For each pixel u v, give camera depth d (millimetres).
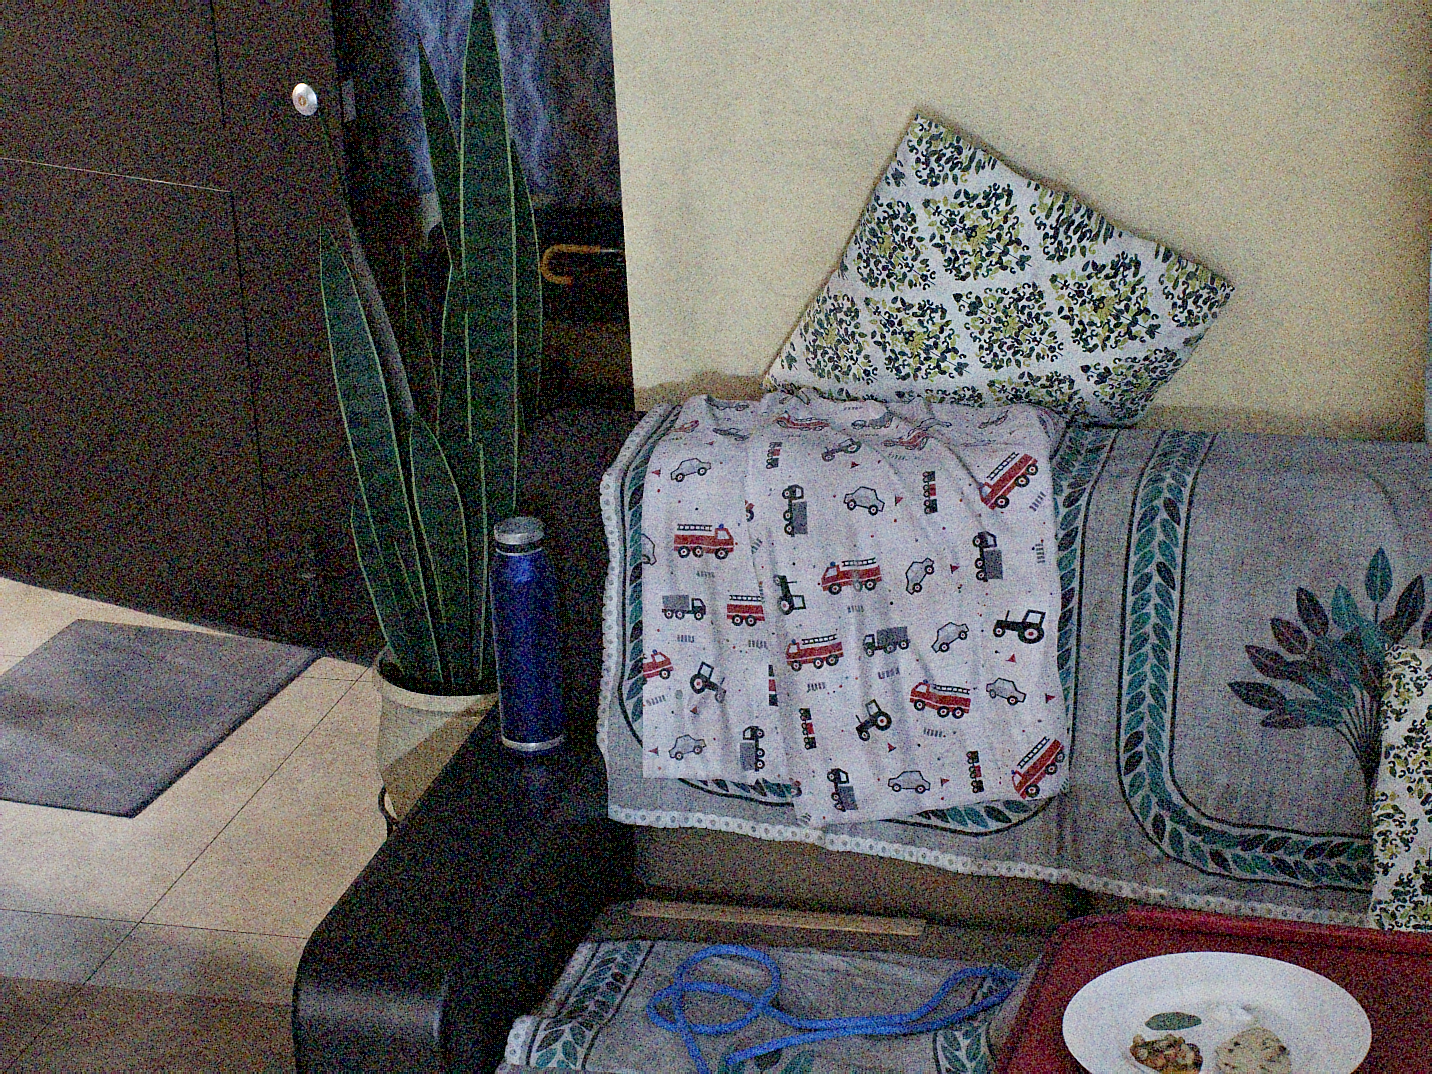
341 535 5127
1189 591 3318
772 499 3423
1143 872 3388
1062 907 3460
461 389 3767
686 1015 3258
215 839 4665
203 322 5137
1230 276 3592
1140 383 3529
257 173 4969
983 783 3414
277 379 5091
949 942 3381
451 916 3179
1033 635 3362
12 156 5257
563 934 3412
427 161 5928
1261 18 3479
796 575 3409
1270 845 3341
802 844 3494
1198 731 3345
